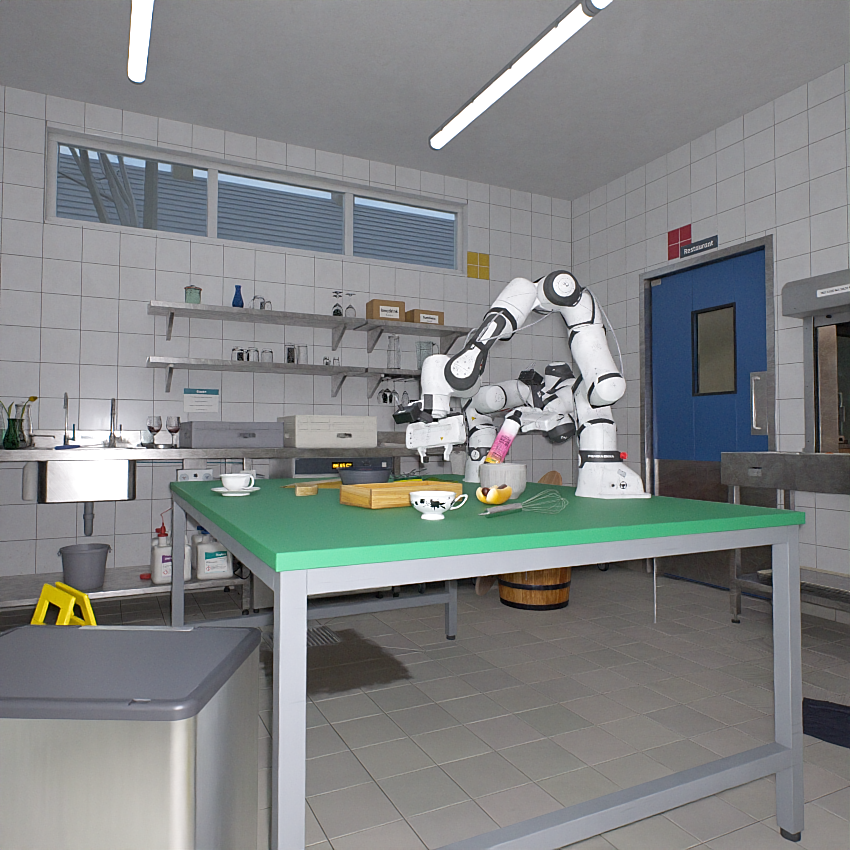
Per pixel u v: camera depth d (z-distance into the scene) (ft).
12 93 11.987
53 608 11.891
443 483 6.064
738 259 13.206
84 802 2.609
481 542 3.845
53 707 2.614
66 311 12.269
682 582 14.122
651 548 4.487
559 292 6.236
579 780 5.973
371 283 15.039
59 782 2.615
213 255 13.489
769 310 12.352
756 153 12.679
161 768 2.603
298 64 11.244
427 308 15.664
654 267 14.994
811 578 10.523
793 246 11.962
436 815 5.417
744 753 5.002
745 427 12.997
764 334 12.656
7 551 11.739
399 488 5.453
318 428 12.266
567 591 12.055
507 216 16.772
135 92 12.171
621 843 5.048
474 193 16.351
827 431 11.535
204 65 11.280
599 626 10.831
